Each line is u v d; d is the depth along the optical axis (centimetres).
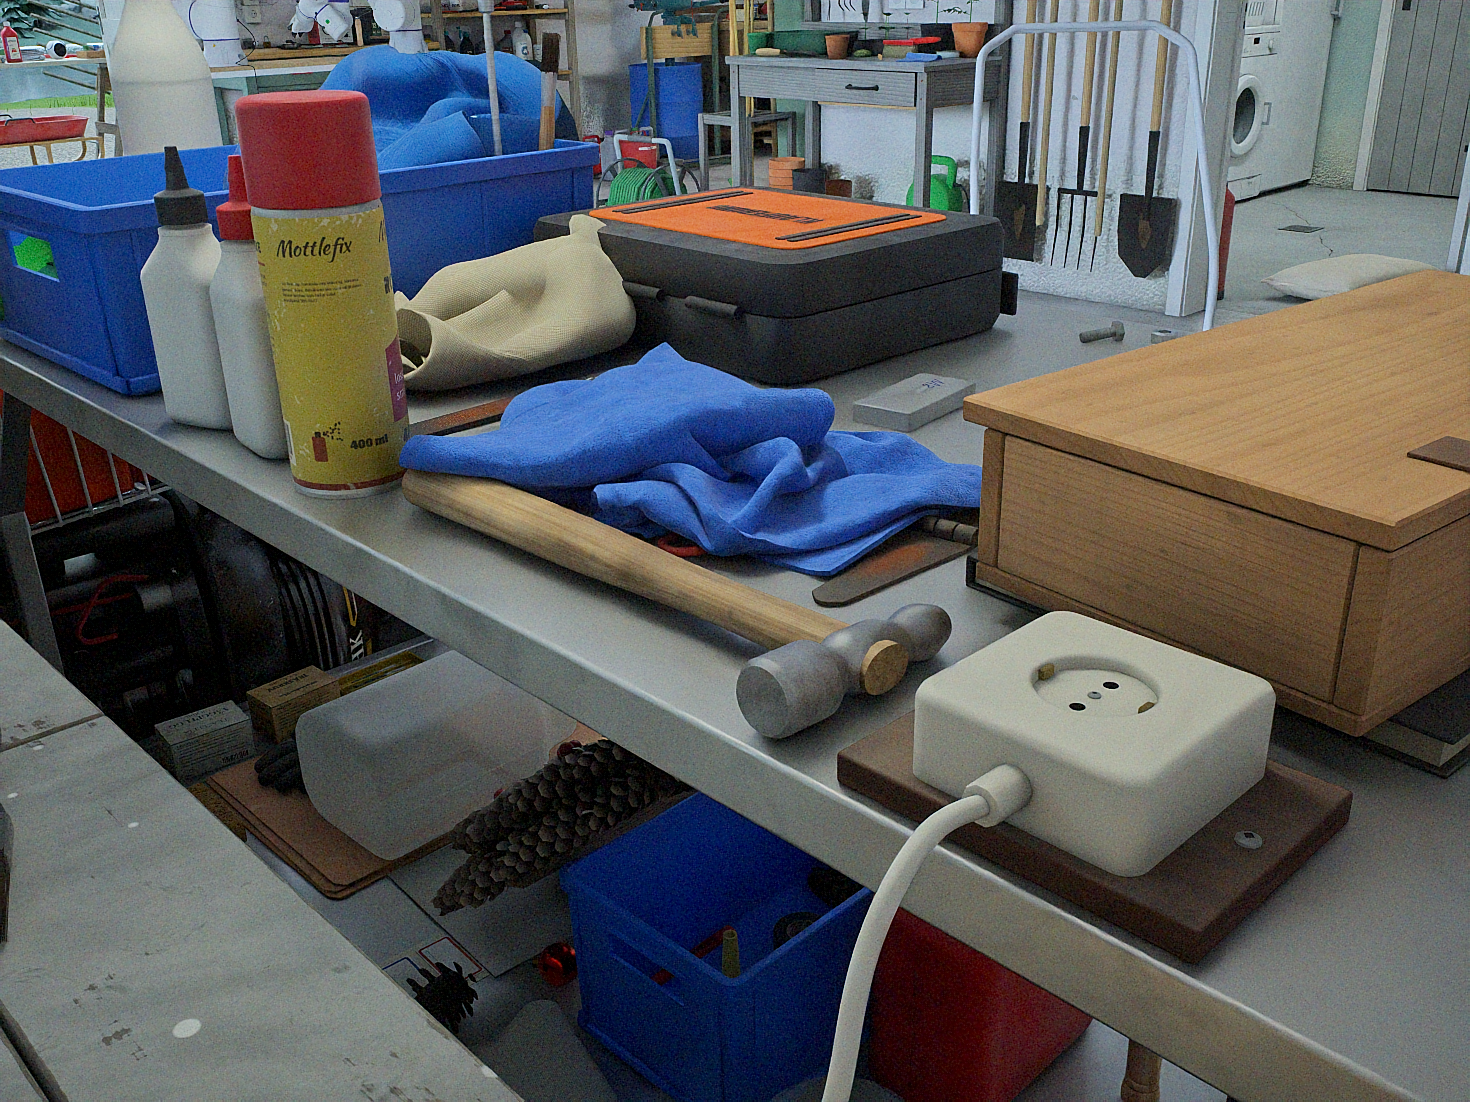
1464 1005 35.3
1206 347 60.9
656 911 124.6
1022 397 54.5
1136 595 50.3
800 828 46.8
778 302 86.7
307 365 68.8
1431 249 579.3
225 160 115.3
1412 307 67.0
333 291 67.4
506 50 806.6
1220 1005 35.8
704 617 55.3
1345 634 43.9
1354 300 68.6
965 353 95.9
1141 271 480.0
